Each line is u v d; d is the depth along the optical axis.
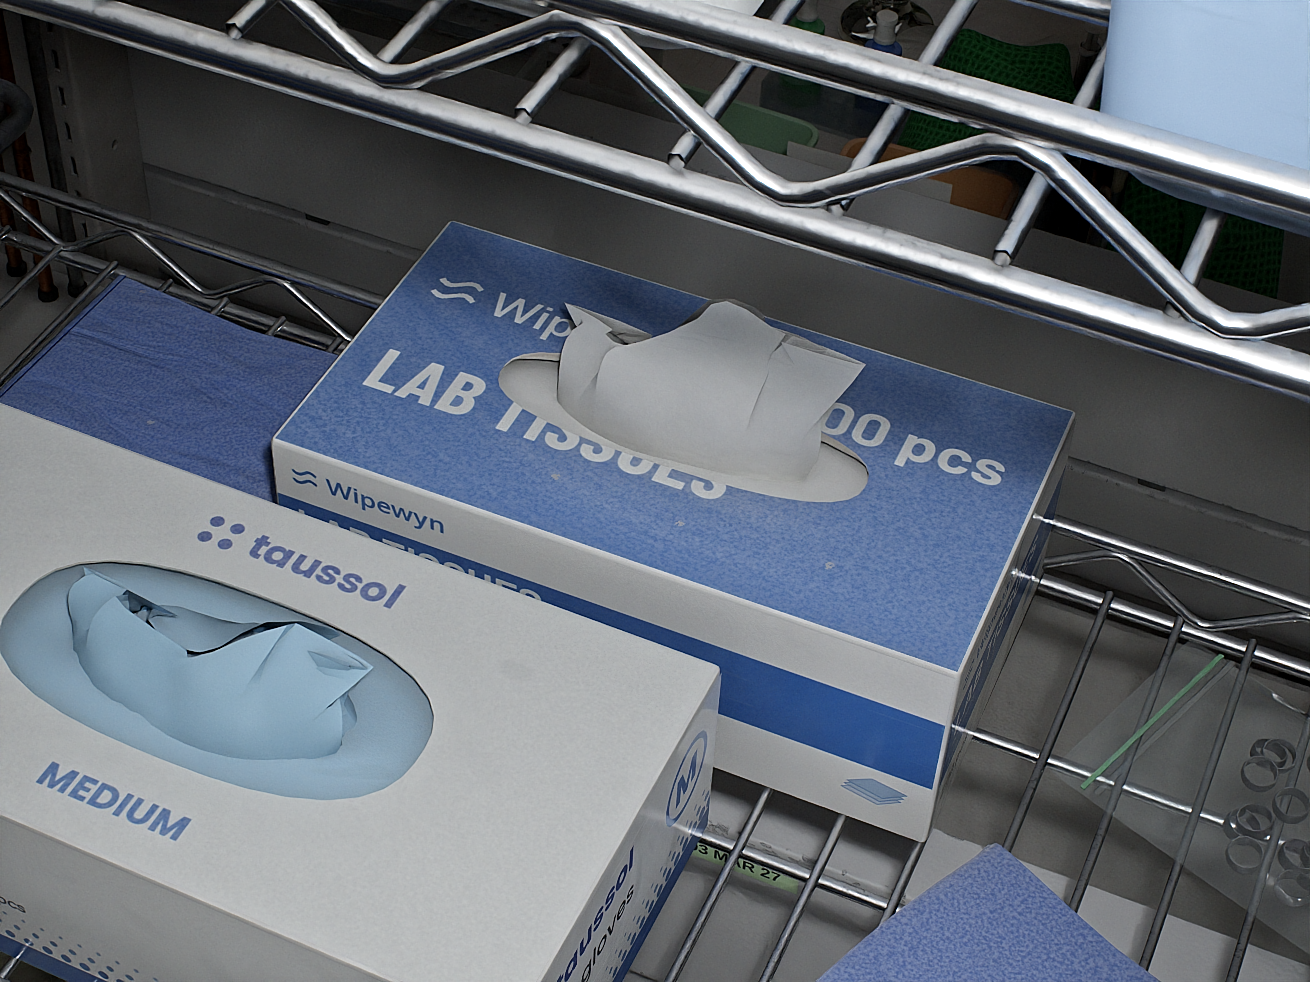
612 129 1.268
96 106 1.352
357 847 0.561
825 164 1.270
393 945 0.541
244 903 0.548
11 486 0.646
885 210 1.225
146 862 0.556
